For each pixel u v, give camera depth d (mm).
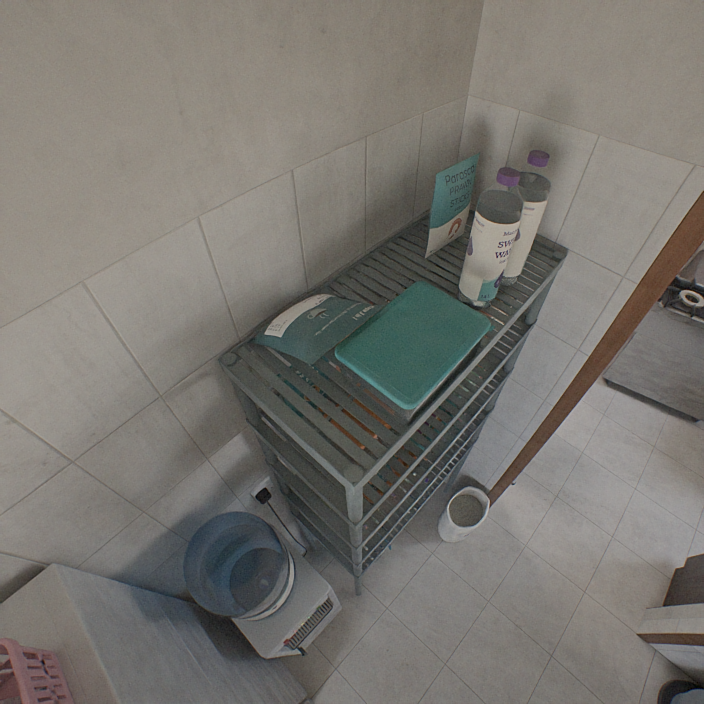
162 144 497
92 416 648
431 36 743
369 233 982
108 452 719
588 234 954
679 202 769
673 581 2013
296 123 638
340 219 869
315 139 688
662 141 730
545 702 1734
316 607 1279
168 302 650
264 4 486
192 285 670
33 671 545
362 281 957
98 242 505
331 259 927
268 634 1176
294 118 629
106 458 723
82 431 647
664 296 2253
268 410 744
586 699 1737
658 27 645
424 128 903
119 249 533
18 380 516
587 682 1776
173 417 811
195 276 664
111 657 646
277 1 495
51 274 479
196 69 472
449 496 2401
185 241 611
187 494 1004
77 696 585
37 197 421
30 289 468
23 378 520
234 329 812
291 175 697
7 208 405
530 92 847
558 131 857
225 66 497
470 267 815
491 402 1565
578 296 1080
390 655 1878
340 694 1776
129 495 830
